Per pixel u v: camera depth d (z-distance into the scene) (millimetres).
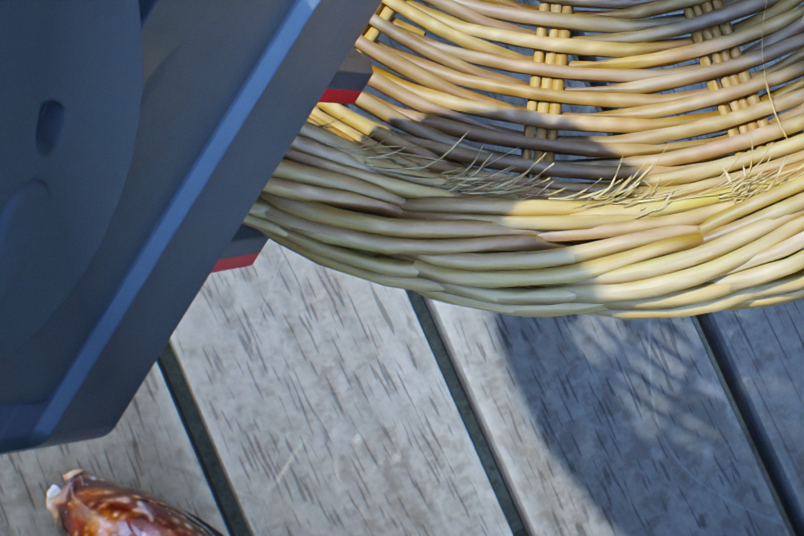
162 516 585
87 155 248
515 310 380
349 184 378
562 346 639
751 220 381
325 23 322
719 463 638
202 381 621
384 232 375
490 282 376
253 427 620
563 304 380
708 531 632
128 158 258
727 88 450
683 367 643
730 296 382
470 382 633
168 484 612
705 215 384
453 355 637
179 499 612
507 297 378
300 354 627
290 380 625
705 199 387
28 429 320
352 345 630
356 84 393
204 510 612
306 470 619
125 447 613
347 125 438
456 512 622
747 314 649
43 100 236
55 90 238
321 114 437
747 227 380
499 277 375
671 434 638
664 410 639
